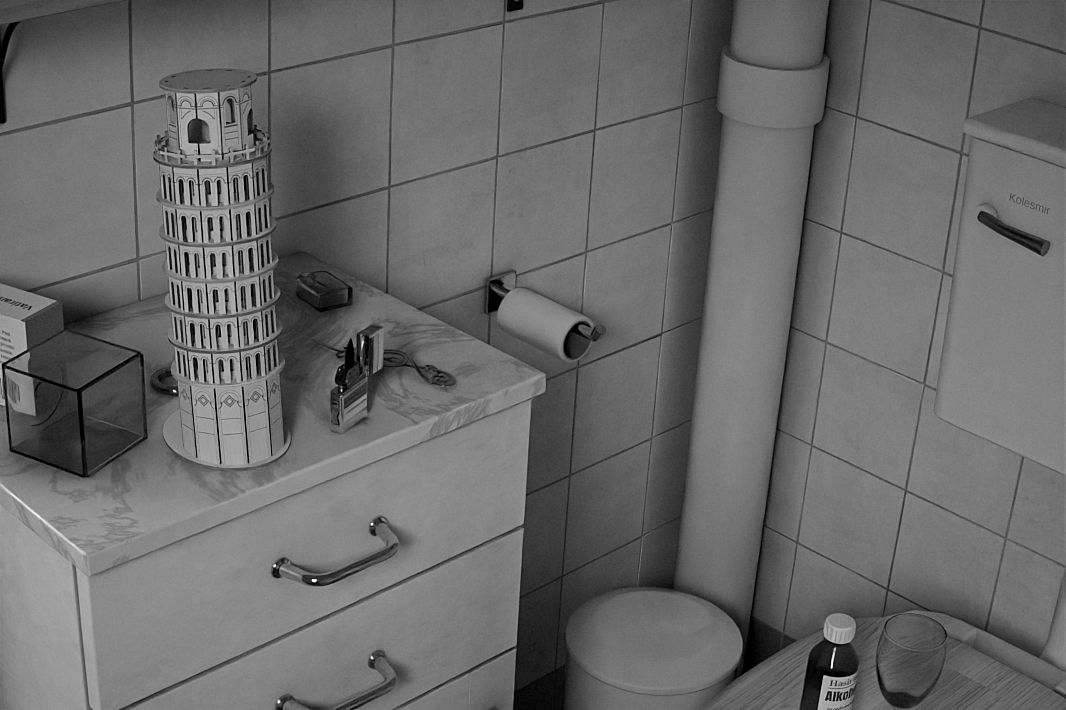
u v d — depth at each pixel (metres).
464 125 1.823
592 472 2.200
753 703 1.760
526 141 1.899
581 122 1.952
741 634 2.360
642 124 2.029
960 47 1.940
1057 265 1.769
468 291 1.920
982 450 2.073
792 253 2.116
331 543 1.409
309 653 1.436
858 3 2.024
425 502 1.474
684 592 2.208
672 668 2.045
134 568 1.266
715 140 2.139
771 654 2.427
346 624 1.457
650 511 2.324
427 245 1.848
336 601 1.438
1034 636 2.088
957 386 1.908
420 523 1.479
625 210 2.062
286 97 1.641
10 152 1.447
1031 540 2.055
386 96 1.731
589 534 2.243
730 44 2.039
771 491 2.343
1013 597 2.096
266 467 1.341
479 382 1.489
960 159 1.985
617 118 1.993
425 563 1.502
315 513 1.383
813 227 2.167
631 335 2.157
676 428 2.298
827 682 1.664
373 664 1.492
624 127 2.007
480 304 1.940
